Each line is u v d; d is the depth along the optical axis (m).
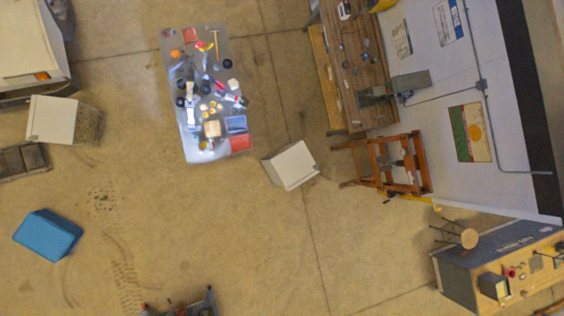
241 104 3.152
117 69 4.057
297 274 4.559
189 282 4.196
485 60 2.610
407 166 3.300
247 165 4.430
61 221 3.767
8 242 3.698
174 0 4.252
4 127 3.725
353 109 3.863
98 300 3.921
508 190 2.674
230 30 4.425
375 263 4.864
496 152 2.686
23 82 2.945
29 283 3.739
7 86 2.968
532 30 2.191
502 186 2.725
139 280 4.047
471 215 5.326
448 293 4.795
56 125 3.121
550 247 4.525
